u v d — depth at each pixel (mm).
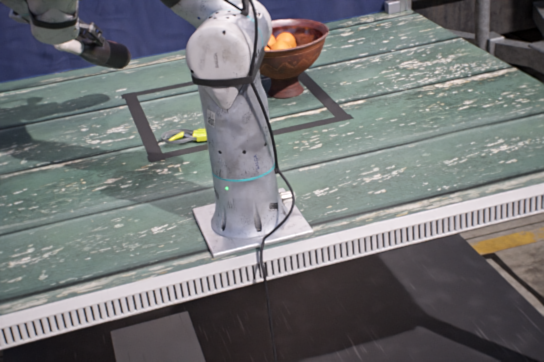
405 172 1890
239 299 2727
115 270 1657
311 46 2236
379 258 2852
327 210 1776
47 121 2380
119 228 1802
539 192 1759
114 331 2394
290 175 1935
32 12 1859
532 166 1854
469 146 1971
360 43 2692
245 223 1685
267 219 1693
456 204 1747
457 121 2099
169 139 2165
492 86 2270
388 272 2775
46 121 2380
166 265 1653
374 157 1972
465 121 2094
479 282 2678
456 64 2440
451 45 2584
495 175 1836
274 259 1642
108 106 2435
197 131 2163
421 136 2045
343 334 2516
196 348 2286
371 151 2001
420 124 2106
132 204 1891
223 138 1616
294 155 2026
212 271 1622
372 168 1924
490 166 1874
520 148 1935
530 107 2126
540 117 2068
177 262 1658
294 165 1979
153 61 2747
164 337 2344
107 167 2075
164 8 2749
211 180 1955
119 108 2413
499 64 2403
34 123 2376
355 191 1836
